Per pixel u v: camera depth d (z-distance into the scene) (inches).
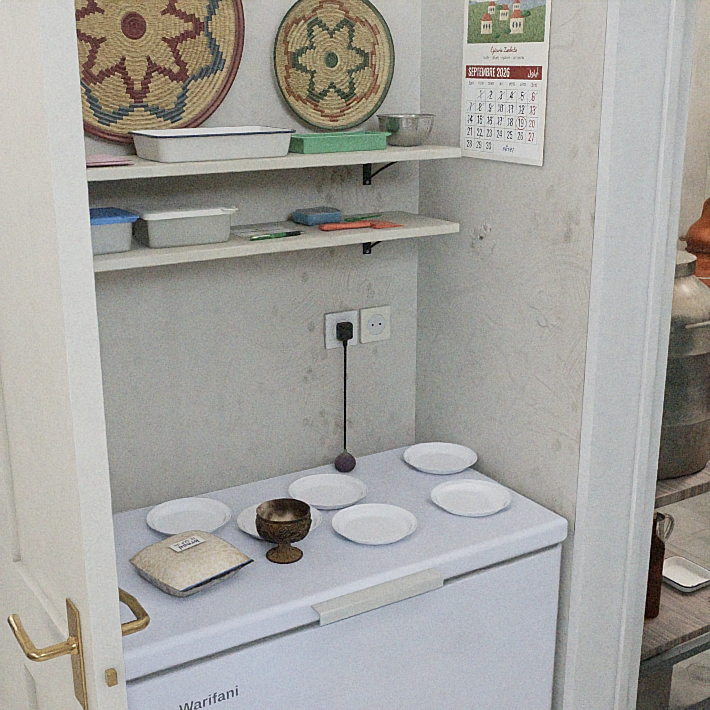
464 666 78.66
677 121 75.80
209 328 86.23
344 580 71.25
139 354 83.45
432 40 88.89
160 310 83.49
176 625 65.60
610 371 78.46
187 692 65.61
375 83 88.39
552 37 76.20
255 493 85.60
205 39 79.59
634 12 70.99
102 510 48.45
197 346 86.05
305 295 90.43
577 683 85.59
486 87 83.19
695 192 212.29
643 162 74.95
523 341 84.43
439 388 96.01
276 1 82.33
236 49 80.48
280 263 88.33
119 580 71.30
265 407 91.03
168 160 72.30
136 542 76.93
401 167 92.52
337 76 86.47
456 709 79.36
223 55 80.45
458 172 88.55
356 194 90.70
